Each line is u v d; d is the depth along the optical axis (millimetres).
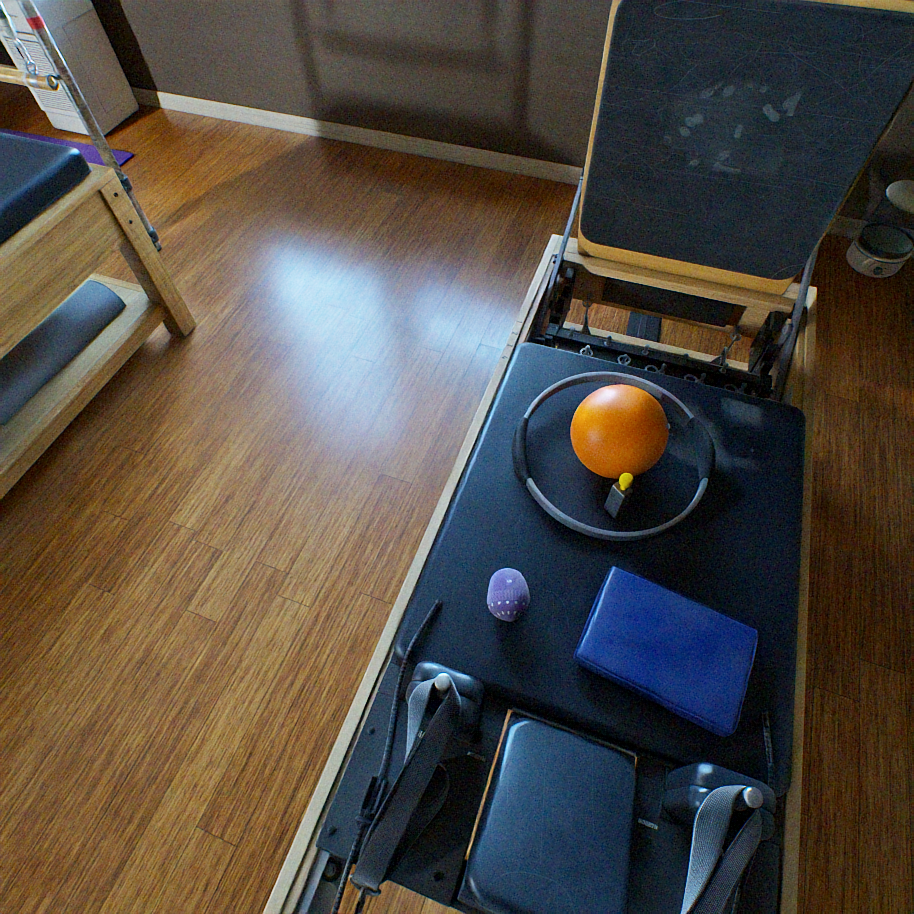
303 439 1760
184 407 1838
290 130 2749
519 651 902
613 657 855
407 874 771
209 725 1323
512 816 730
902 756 1258
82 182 1515
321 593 1491
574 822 731
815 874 1147
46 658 1414
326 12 2271
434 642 913
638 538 990
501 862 687
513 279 2138
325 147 2667
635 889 756
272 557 1549
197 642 1428
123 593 1502
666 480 1062
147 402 1853
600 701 860
